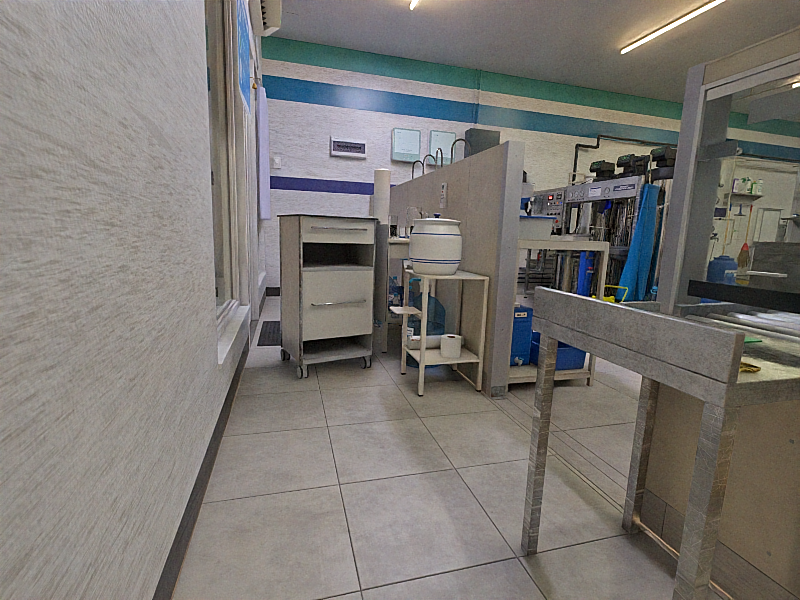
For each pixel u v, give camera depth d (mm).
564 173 5611
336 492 1253
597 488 1322
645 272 3765
